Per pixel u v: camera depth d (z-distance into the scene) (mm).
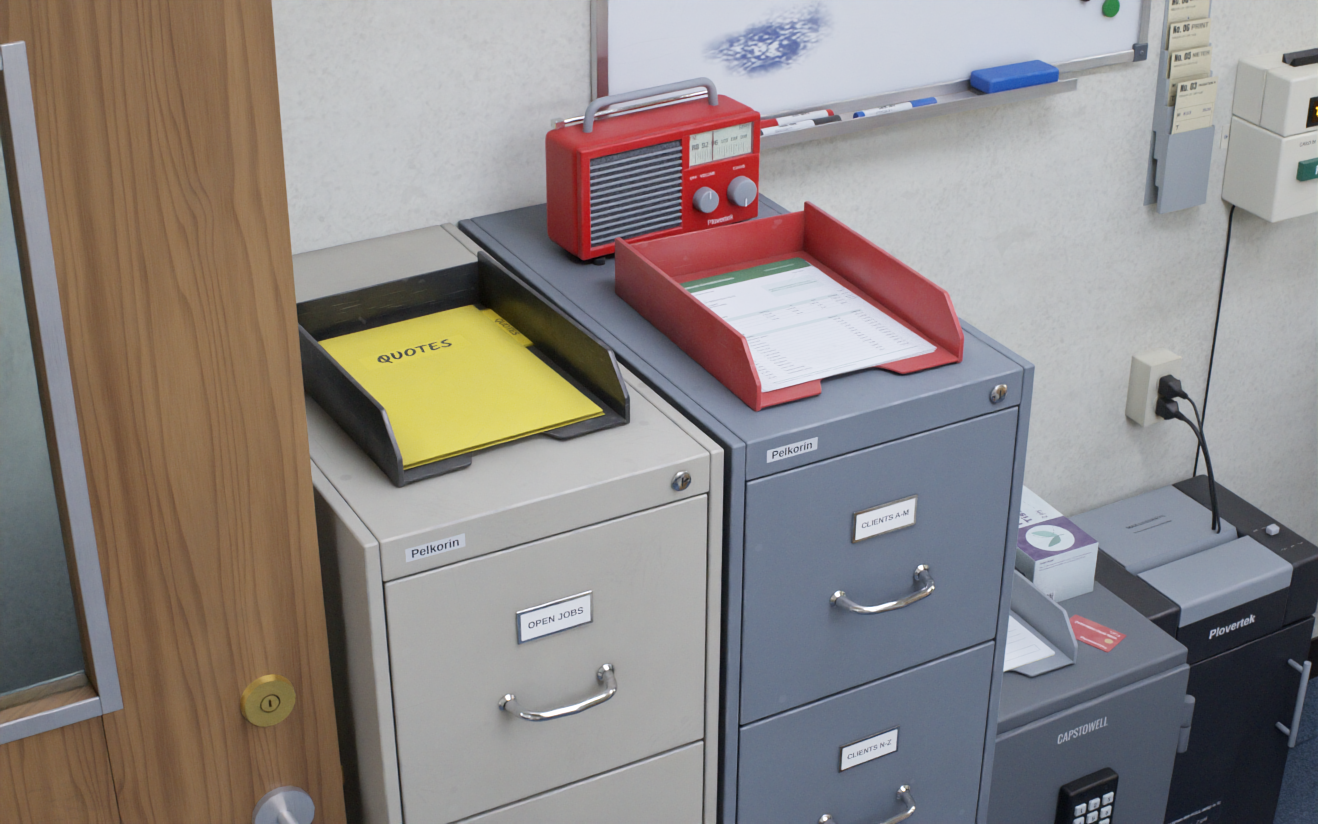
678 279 2322
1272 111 3025
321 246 2419
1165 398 3230
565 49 2472
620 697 2052
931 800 2377
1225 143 3126
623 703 2058
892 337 2185
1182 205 3082
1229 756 3240
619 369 2013
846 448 2062
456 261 2382
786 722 2192
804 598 2124
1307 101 3010
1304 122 3026
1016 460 2199
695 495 1992
